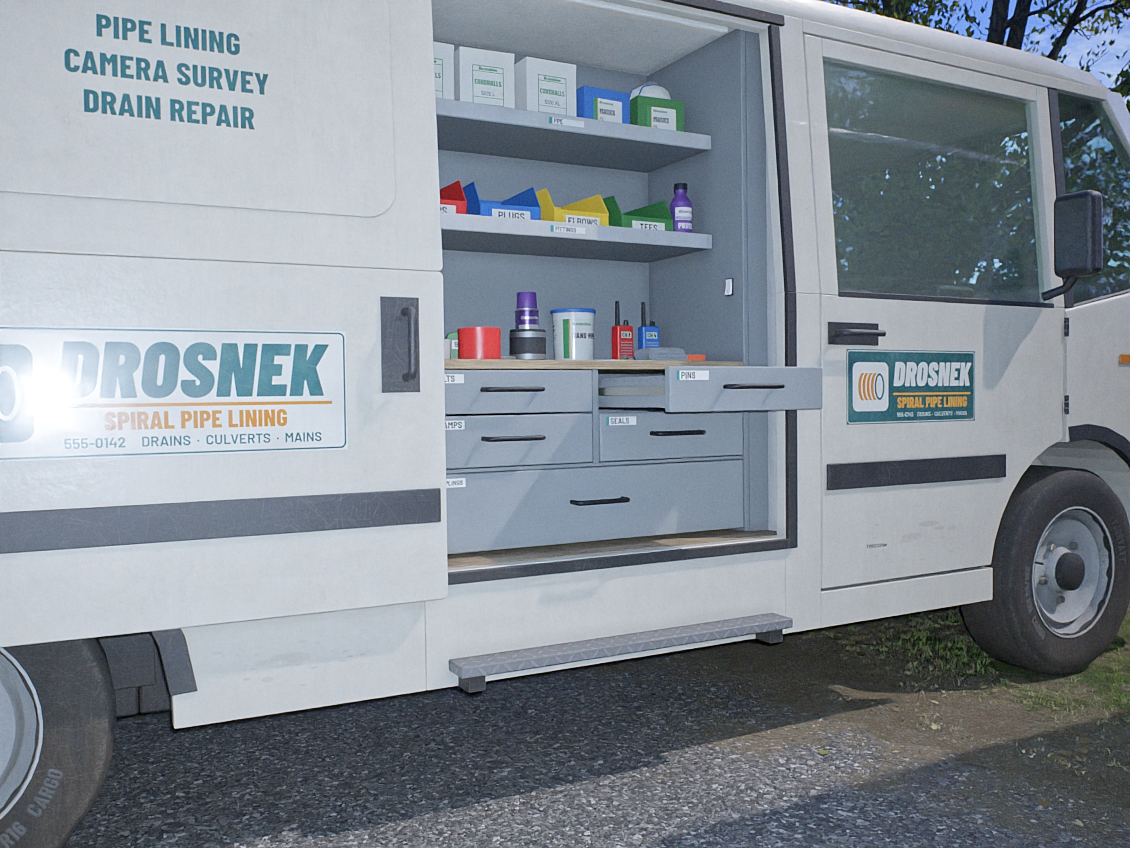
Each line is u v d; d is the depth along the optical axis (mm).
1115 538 3209
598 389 2409
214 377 1802
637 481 2446
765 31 2526
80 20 1709
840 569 2603
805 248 2534
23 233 1653
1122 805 2128
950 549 2800
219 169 1807
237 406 1822
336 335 1906
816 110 2582
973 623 3116
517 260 2777
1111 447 3160
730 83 2610
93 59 1716
